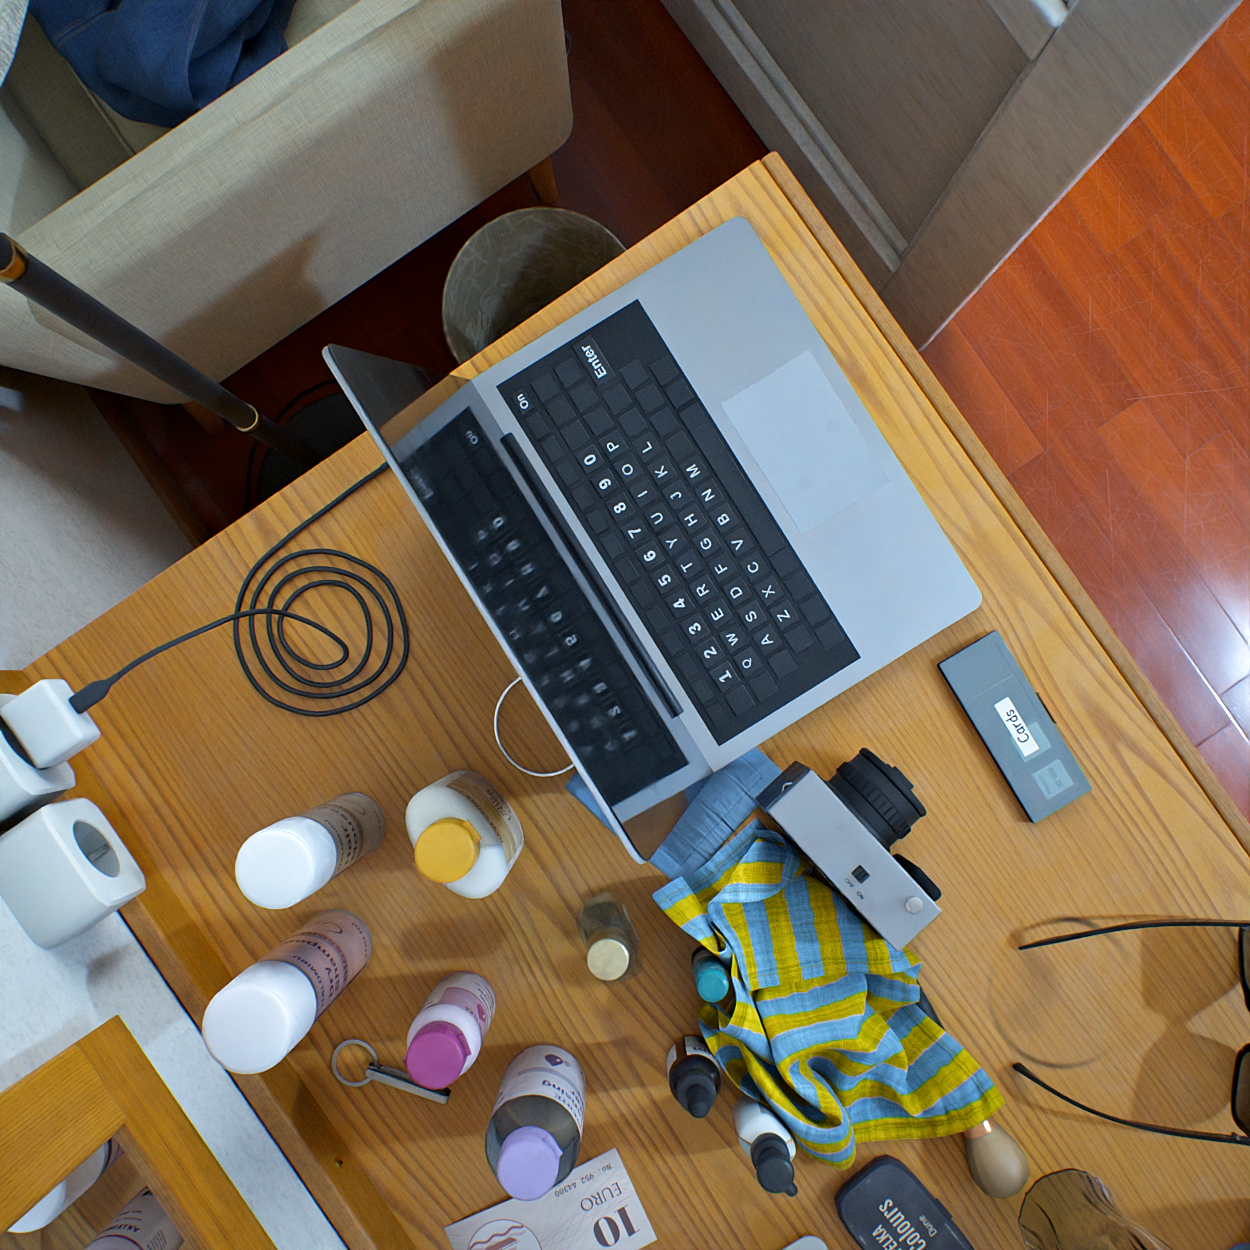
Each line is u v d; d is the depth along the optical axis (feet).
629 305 2.771
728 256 2.775
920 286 4.748
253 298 4.087
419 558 2.795
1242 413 5.277
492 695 2.788
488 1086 2.767
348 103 3.447
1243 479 5.270
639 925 2.776
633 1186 2.762
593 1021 2.770
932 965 2.774
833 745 2.786
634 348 2.769
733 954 2.617
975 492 2.799
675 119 5.306
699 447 2.760
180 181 3.401
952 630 2.792
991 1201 2.762
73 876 2.258
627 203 5.297
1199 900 2.778
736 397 2.766
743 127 5.305
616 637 2.655
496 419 2.766
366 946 2.723
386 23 3.388
